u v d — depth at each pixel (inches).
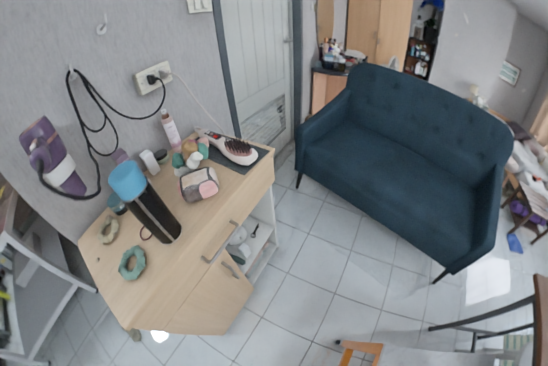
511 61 45.16
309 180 60.76
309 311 34.25
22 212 36.57
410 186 33.66
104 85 13.34
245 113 44.63
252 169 20.82
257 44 38.02
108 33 10.77
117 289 11.09
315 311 34.15
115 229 14.86
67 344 18.80
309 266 41.58
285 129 68.58
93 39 9.69
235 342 29.70
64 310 25.57
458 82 73.07
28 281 20.67
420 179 34.85
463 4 41.13
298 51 50.37
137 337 26.84
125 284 11.55
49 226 36.75
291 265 42.00
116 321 28.72
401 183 34.37
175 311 14.77
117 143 16.34
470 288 29.90
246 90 41.82
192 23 19.23
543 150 40.48
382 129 46.13
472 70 62.65
